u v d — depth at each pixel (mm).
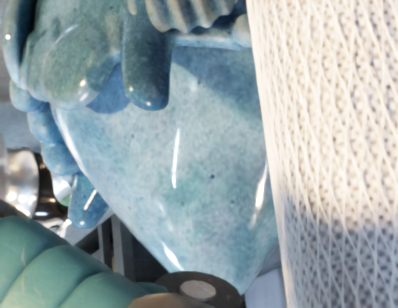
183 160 278
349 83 198
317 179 199
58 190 544
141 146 280
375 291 187
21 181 472
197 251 286
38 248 128
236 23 260
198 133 276
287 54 210
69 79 268
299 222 200
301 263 201
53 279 125
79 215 357
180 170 279
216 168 278
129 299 124
